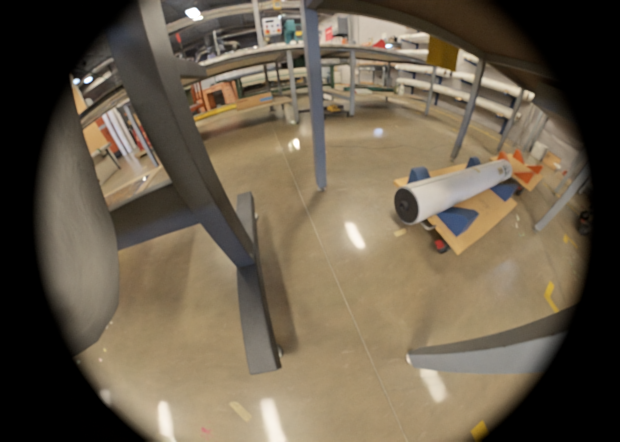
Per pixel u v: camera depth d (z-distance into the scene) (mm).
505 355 85
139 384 234
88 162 93
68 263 96
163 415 189
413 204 432
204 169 263
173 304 467
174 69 157
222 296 503
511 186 483
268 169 1059
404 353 341
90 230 111
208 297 498
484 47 383
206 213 298
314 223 712
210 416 226
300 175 974
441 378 263
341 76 6655
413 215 443
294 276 552
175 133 184
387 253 581
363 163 1028
